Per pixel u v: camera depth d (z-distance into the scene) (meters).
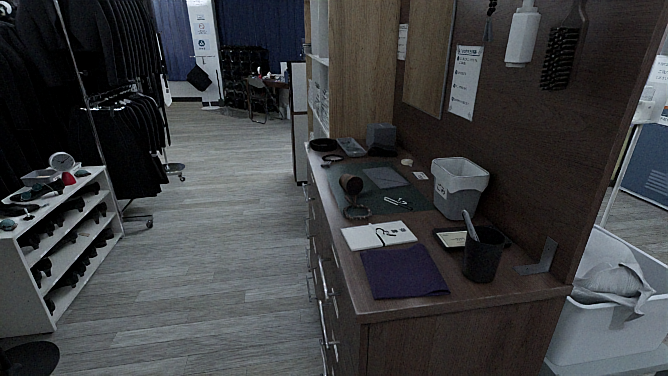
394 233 0.956
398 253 0.864
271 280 2.098
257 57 6.186
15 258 1.528
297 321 1.797
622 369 0.971
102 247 2.326
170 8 6.977
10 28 2.121
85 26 2.077
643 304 0.903
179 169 3.822
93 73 2.623
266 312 1.855
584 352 0.962
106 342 1.673
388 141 1.669
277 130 5.438
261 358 1.590
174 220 2.780
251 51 6.214
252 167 3.904
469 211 1.023
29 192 1.788
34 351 1.605
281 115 6.002
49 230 1.788
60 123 2.597
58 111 2.441
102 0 2.107
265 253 2.359
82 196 2.264
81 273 2.025
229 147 4.605
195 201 3.100
